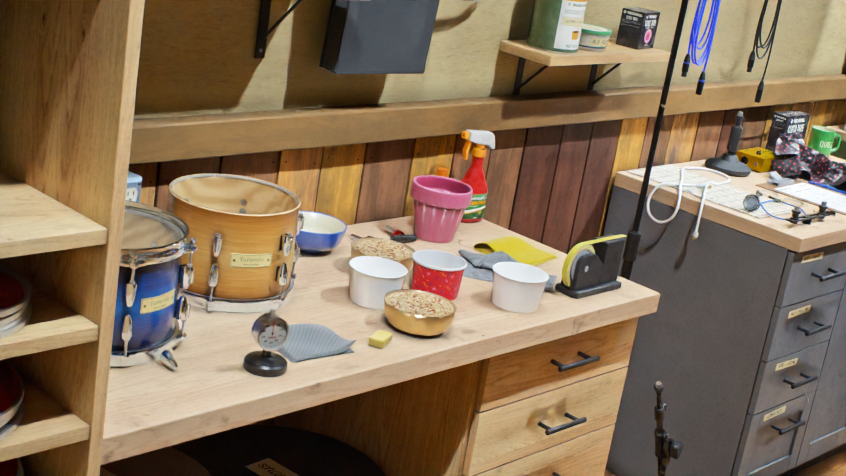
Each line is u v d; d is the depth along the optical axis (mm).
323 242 2900
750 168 4161
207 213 2497
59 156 1902
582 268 2933
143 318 2252
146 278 2229
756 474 3868
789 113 4404
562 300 2917
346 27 2851
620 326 3069
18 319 1835
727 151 4146
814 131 4535
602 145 3851
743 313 3698
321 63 2908
